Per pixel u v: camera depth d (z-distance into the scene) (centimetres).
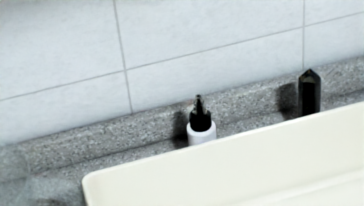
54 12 84.7
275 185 85.4
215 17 90.7
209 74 95.5
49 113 92.6
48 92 90.7
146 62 91.9
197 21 90.4
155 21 88.8
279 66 97.7
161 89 94.9
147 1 87.0
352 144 84.7
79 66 89.7
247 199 85.5
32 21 84.7
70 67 89.5
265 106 98.8
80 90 91.8
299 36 95.7
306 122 80.9
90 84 91.7
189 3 88.6
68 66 89.3
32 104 91.2
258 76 97.7
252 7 91.3
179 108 95.6
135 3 86.7
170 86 95.0
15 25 84.4
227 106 97.1
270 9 92.1
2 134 92.6
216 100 96.2
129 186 79.6
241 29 92.7
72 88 91.3
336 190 86.4
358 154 86.0
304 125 81.1
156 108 95.9
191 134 90.0
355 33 97.8
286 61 97.5
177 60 92.9
